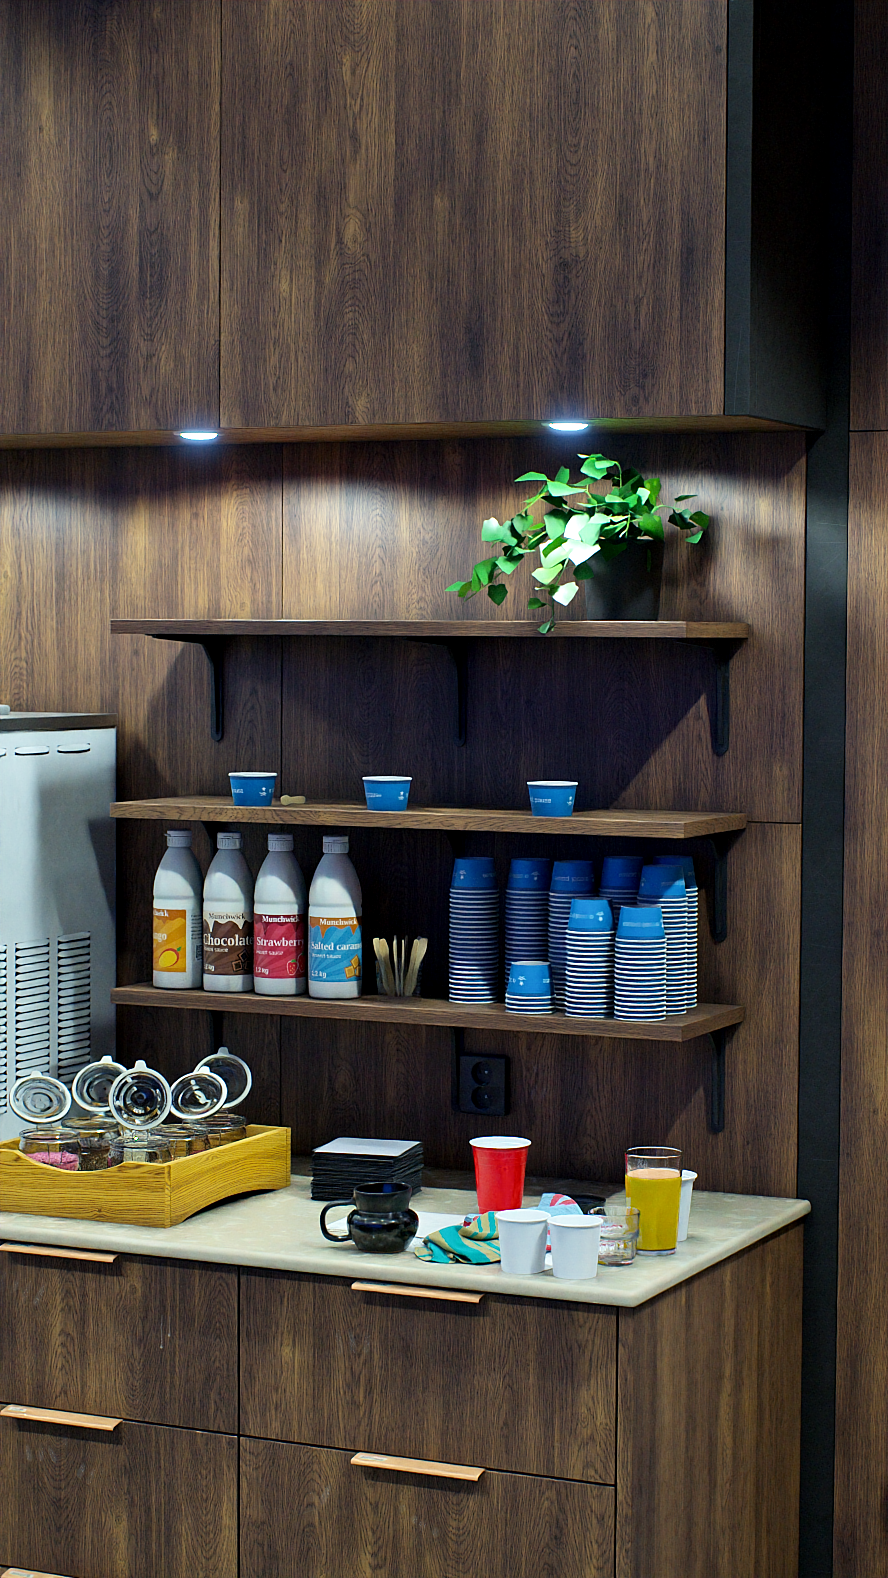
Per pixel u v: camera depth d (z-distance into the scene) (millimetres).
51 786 5134
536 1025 4708
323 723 5162
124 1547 4539
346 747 5146
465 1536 4294
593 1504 4207
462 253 4613
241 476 5207
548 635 4668
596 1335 4193
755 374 4450
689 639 4677
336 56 4688
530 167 4559
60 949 5209
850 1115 4796
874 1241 4789
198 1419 4473
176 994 4981
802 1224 4830
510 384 4590
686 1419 4371
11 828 5026
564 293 4545
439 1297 4263
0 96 4952
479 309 4606
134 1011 5350
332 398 4719
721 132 4427
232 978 4980
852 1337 4812
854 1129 4794
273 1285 4408
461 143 4605
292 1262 4367
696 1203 4798
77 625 5362
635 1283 4201
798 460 4780
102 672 5344
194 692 5267
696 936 4892
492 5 4572
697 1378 4408
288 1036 5220
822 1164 4823
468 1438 4285
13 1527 4623
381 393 4683
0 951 5001
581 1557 4219
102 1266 4531
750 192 4413
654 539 4711
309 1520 4401
